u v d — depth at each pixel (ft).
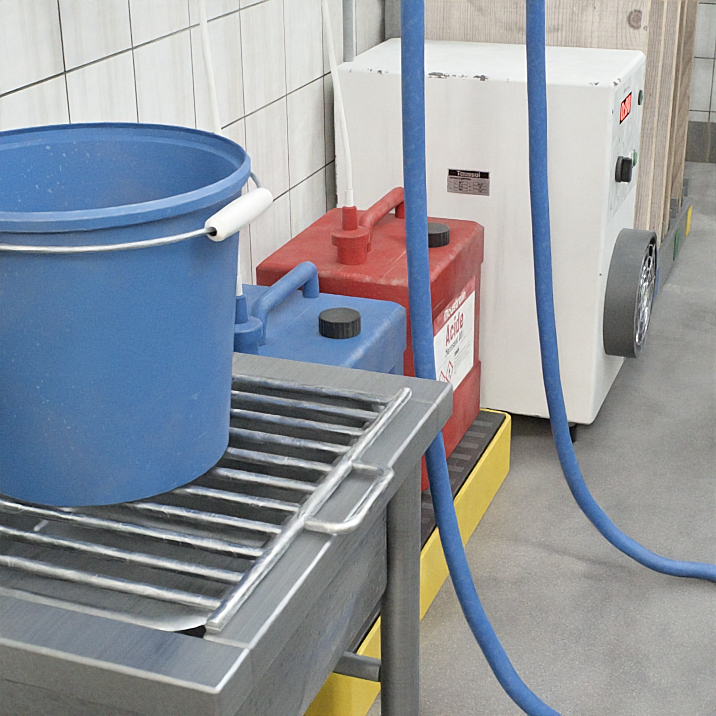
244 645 2.967
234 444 4.367
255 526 3.362
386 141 7.184
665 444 7.546
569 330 7.219
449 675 5.647
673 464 7.328
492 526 6.756
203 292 3.339
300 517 3.379
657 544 6.575
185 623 3.051
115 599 4.201
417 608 4.432
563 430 6.053
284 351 5.223
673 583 6.259
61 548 3.305
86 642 2.980
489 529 6.729
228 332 3.528
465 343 6.685
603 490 7.075
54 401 3.288
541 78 5.402
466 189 7.123
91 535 4.557
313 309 5.628
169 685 2.860
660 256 9.086
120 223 3.078
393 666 4.491
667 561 6.226
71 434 3.333
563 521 6.790
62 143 3.816
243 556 3.259
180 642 2.974
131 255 3.147
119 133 3.839
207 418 3.525
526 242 7.117
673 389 8.212
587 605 6.105
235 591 3.080
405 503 4.241
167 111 5.698
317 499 3.473
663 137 8.873
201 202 3.191
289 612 3.142
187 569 3.189
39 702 3.267
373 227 6.631
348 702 5.210
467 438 6.908
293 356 5.177
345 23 7.159
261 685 3.383
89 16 5.047
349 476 3.665
